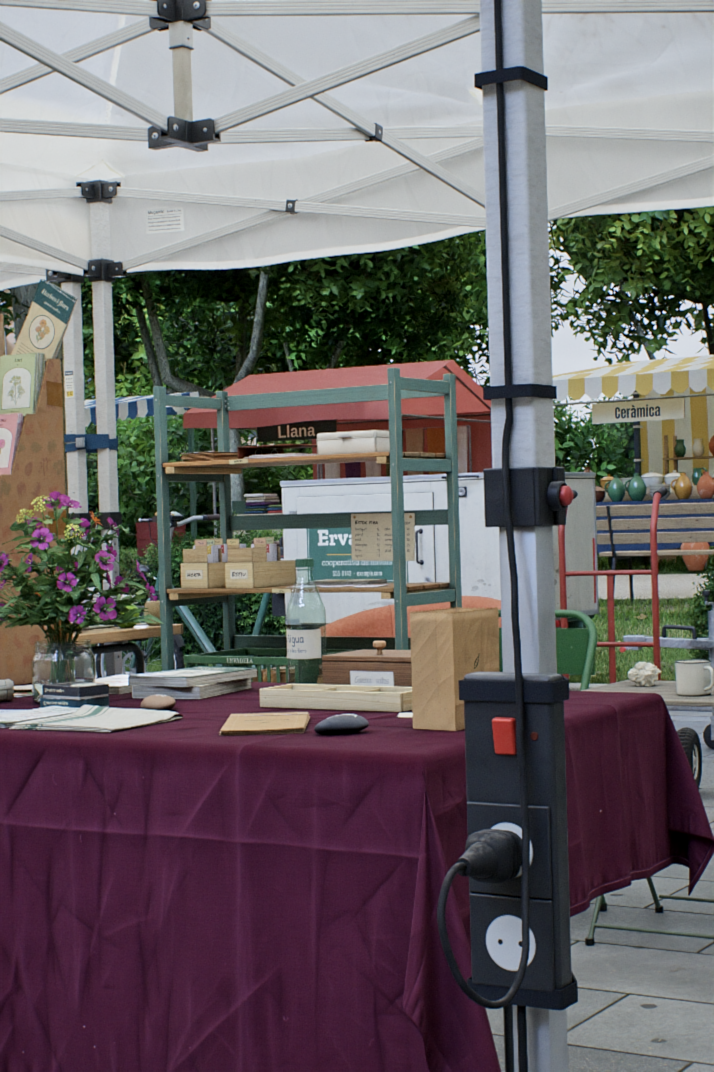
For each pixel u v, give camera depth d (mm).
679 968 4136
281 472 38380
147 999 2580
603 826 2811
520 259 1673
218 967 2495
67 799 2652
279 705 2976
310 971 2437
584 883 2692
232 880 2492
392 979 2371
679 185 4813
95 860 2626
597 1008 3825
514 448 1682
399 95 5047
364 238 5344
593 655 4690
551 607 1701
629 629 13299
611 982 4030
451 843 2396
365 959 2392
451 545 5040
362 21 4711
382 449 4896
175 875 2546
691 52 4600
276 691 2979
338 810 2408
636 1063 3436
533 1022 1690
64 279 5775
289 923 2451
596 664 10740
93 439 5772
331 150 5375
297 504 8455
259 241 5526
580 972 4126
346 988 2409
